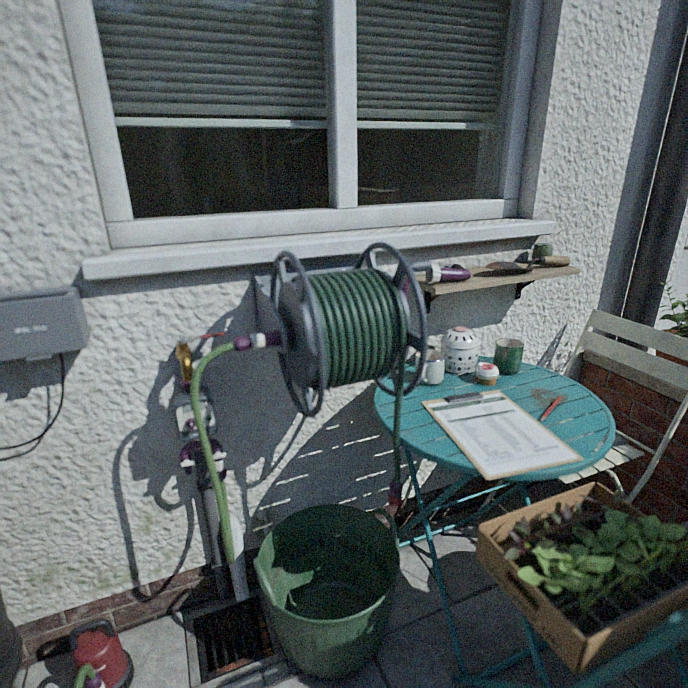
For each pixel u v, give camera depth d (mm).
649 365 1394
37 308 896
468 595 1449
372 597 1420
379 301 932
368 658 1223
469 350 1305
